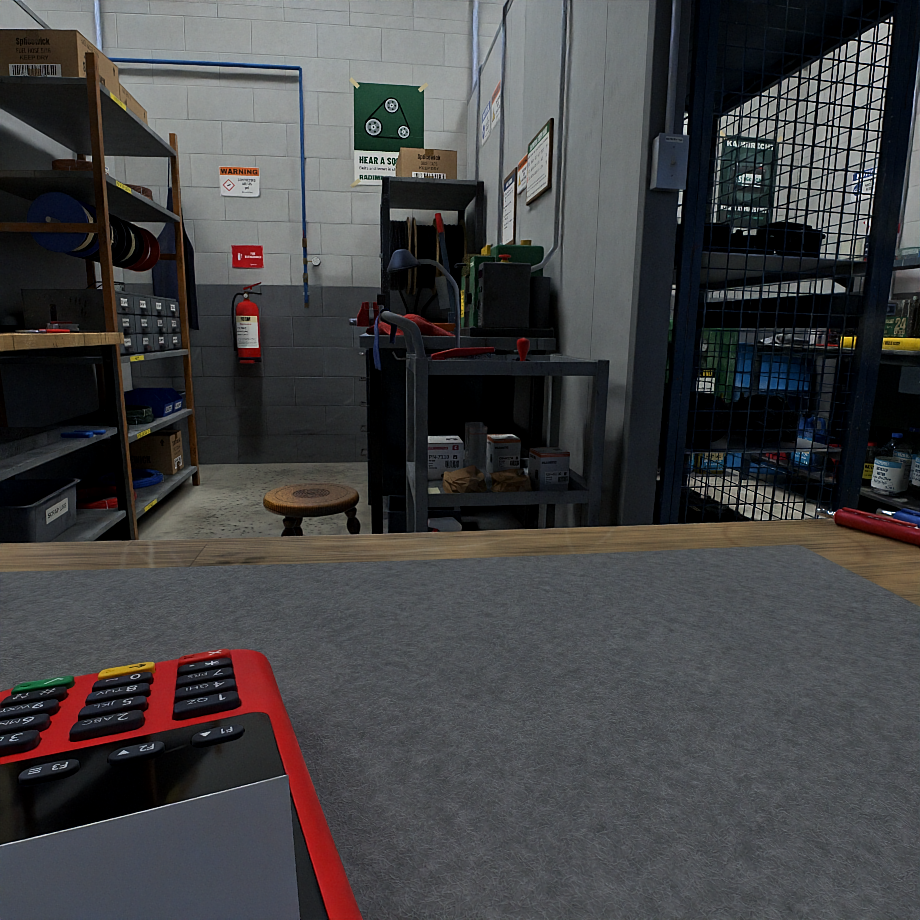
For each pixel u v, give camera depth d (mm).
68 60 2238
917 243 3311
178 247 3269
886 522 352
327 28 3656
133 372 3926
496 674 203
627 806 145
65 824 94
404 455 2698
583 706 186
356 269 3989
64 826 93
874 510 3257
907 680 199
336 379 4122
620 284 1527
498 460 1774
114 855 52
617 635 230
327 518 2985
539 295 1994
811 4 1524
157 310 2964
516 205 2607
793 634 232
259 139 3738
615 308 1562
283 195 3829
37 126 2656
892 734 171
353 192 3884
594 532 359
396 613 246
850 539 351
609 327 1604
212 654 172
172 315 3191
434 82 3810
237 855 57
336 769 157
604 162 1611
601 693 193
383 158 3861
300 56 3669
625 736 172
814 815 142
